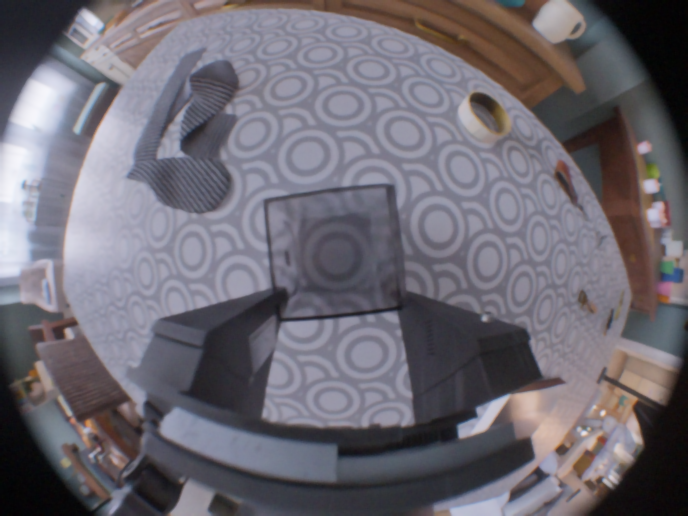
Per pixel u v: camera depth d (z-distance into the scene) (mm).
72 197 835
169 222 188
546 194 179
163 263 190
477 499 205
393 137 182
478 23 140
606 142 216
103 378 493
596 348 185
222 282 189
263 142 184
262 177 185
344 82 180
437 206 183
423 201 184
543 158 177
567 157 175
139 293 193
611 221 240
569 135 423
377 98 180
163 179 178
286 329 190
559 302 184
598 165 378
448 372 58
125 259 192
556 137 497
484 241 184
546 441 195
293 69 180
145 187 187
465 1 104
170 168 182
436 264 185
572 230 180
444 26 186
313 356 190
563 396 190
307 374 191
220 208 187
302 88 181
